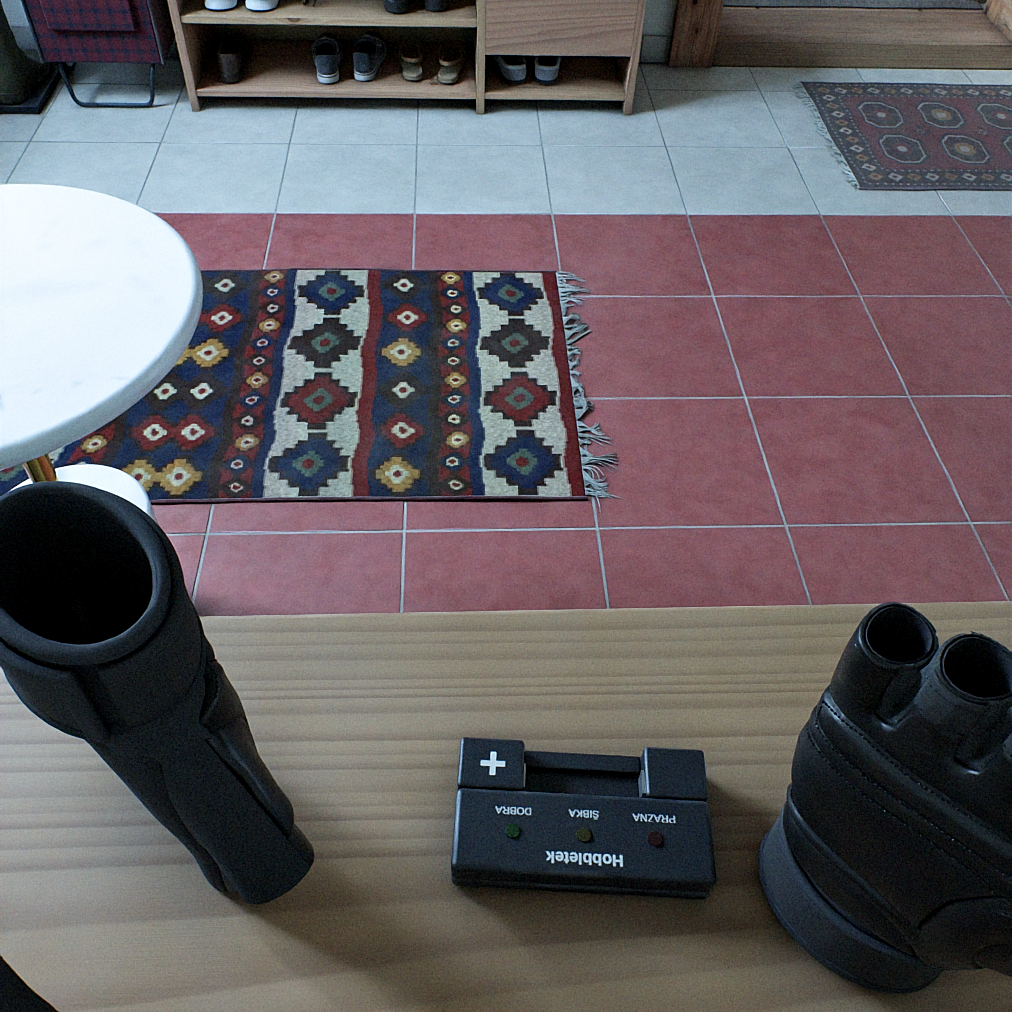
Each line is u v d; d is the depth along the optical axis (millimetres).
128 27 2388
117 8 2353
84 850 406
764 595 1528
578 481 1677
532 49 2460
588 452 1725
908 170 2441
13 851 405
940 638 493
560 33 2433
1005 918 291
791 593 1532
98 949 380
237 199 2263
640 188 2354
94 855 405
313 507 1623
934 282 2125
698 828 398
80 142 2420
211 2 2375
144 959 378
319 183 2322
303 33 2718
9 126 2460
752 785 435
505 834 394
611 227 2233
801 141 2541
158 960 378
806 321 2014
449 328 1952
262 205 2249
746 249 2188
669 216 2272
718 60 2854
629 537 1600
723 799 430
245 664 469
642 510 1642
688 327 1988
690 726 454
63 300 973
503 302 2017
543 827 396
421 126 2530
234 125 2501
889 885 319
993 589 1551
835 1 3183
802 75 2811
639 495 1665
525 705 459
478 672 471
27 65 2552
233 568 1531
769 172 2426
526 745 445
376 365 1868
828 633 493
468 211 2259
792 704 464
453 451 1713
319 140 2463
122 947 381
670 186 2365
